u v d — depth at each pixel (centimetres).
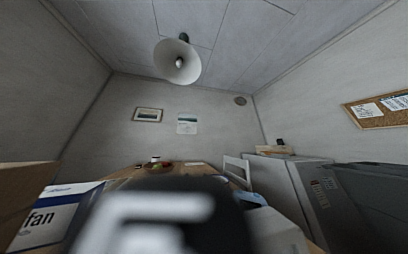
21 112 56.6
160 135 103.8
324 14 66.3
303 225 55.4
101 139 88.5
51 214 18.0
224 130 128.3
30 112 59.9
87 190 21.4
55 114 71.7
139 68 115.5
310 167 65.1
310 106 93.0
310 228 53.1
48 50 64.9
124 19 70.0
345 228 52.6
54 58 68.2
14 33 51.9
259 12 65.6
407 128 52.0
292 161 64.7
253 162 97.2
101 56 100.0
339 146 73.7
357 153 65.9
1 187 10.3
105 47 90.6
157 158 77.5
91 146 84.4
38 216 17.5
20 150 57.6
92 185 24.0
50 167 14.1
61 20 69.1
